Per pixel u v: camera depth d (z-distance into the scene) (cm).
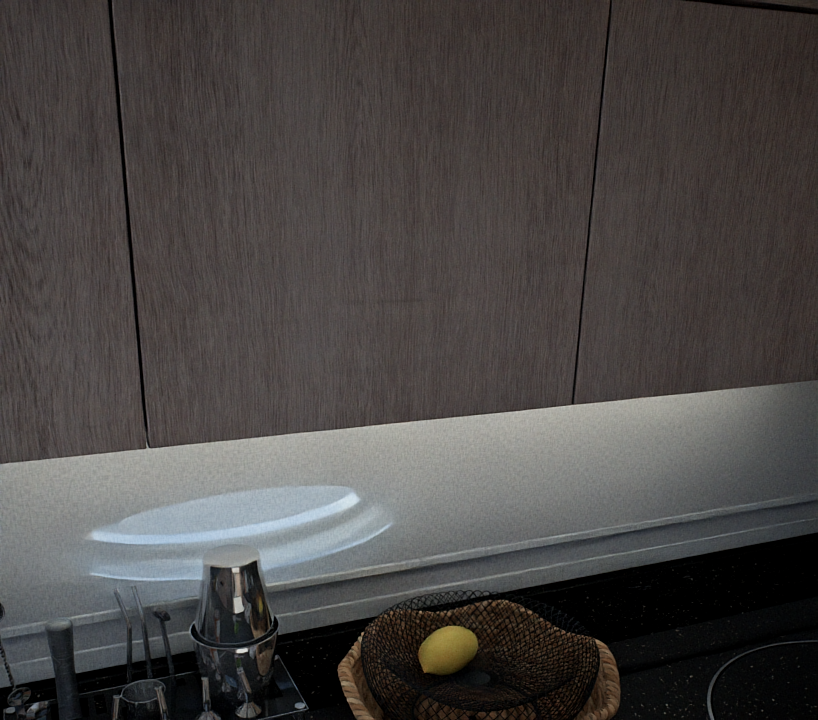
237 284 70.5
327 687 107.6
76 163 63.1
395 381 79.0
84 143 62.8
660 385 91.2
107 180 64.2
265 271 71.0
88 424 69.6
